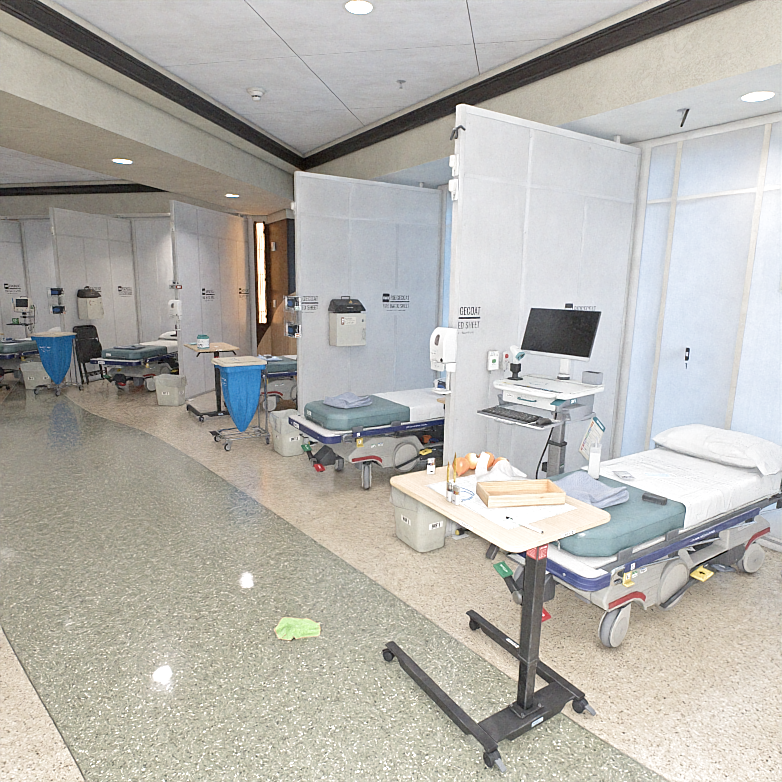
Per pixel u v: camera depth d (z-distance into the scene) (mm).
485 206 3455
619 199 4132
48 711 2166
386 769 1944
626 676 2434
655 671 2468
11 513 3993
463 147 3283
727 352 3794
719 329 3826
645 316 4288
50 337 7877
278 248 8999
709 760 1996
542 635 2717
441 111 4782
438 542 3589
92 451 5477
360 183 5657
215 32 3699
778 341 3521
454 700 2279
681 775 1933
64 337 8045
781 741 2082
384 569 3325
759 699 2301
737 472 3170
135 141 4460
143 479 4739
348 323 5667
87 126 4031
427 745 2050
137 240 9951
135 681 2346
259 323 9716
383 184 5802
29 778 1868
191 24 3585
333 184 5505
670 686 2375
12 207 9818
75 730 2078
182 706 2214
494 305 3643
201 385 8292
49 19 3228
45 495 4341
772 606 2990
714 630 2773
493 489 2195
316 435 4372
